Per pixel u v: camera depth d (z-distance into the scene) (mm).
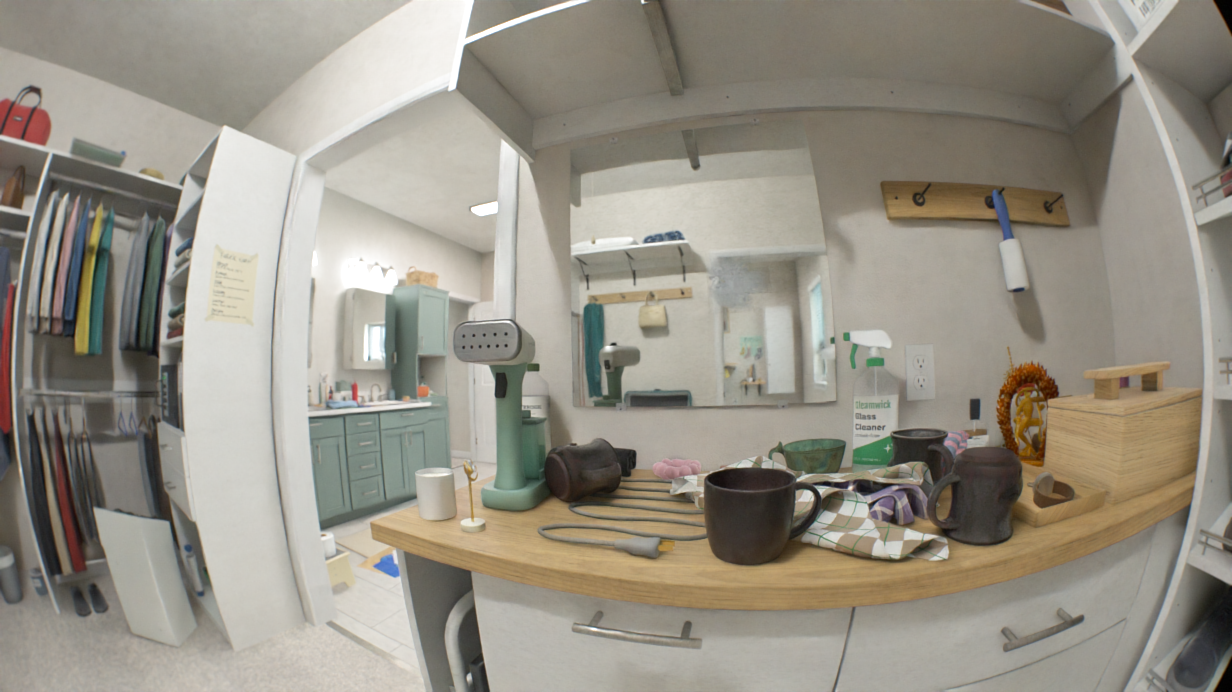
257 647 943
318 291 2828
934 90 636
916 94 653
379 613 1449
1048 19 288
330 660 1034
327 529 2311
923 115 665
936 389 651
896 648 278
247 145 1118
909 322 679
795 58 682
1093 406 278
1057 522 248
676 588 342
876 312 703
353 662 1064
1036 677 191
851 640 296
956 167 640
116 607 644
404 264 3831
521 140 896
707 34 646
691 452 808
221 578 921
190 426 937
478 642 620
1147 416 190
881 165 703
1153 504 147
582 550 428
